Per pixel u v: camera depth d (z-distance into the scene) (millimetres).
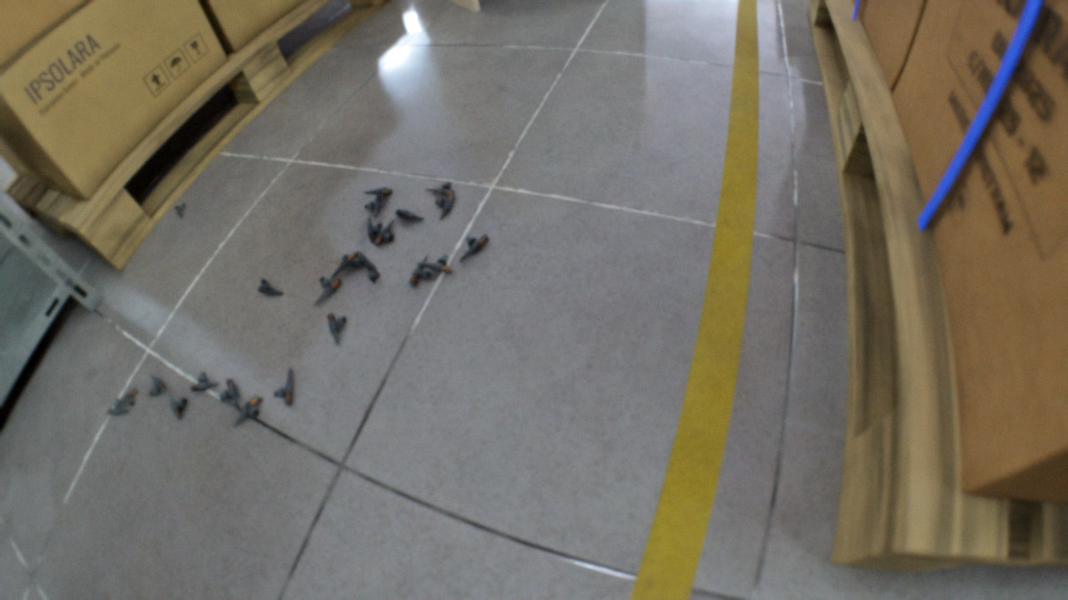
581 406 467
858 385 416
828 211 579
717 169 648
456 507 417
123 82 651
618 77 821
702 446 424
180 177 813
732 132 693
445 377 504
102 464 460
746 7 980
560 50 908
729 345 484
